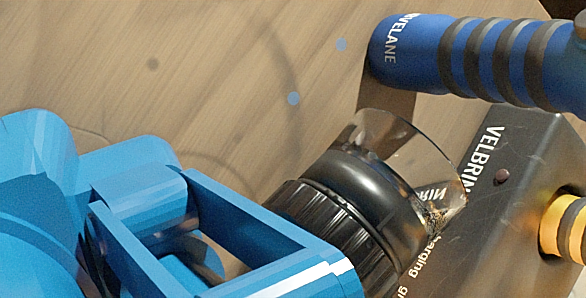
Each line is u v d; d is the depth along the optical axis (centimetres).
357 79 26.8
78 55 20.9
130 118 22.2
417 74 24.4
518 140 28.2
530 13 31.6
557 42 18.6
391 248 21.8
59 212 17.3
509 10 30.7
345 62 26.3
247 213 14.8
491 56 20.8
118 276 16.6
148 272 12.8
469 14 29.4
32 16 19.9
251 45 24.1
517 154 27.9
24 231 16.3
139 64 22.0
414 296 28.0
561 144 27.5
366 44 26.7
